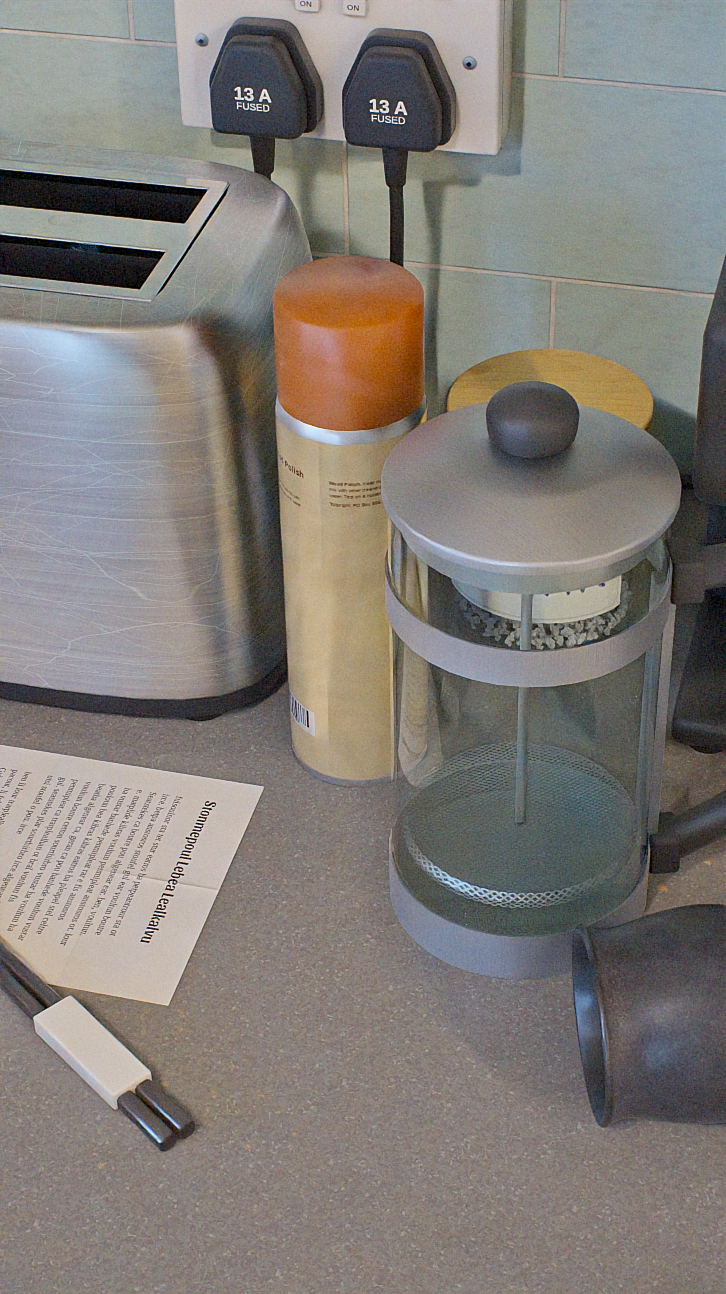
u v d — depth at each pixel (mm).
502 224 1064
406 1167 788
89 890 898
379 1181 783
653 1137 796
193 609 939
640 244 1052
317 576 884
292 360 833
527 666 766
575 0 990
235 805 936
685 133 1014
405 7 975
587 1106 808
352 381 828
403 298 831
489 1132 799
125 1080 809
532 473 757
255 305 902
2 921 886
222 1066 826
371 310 824
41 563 934
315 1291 748
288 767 956
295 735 950
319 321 819
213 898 894
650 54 996
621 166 1031
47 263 932
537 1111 806
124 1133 802
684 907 789
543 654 763
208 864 909
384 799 939
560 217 1055
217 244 919
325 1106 810
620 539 748
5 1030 842
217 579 933
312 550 878
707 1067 755
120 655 954
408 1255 758
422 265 1088
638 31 991
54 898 895
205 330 877
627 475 763
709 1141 794
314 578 886
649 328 1077
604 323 1082
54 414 890
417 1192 779
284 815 932
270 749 965
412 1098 812
